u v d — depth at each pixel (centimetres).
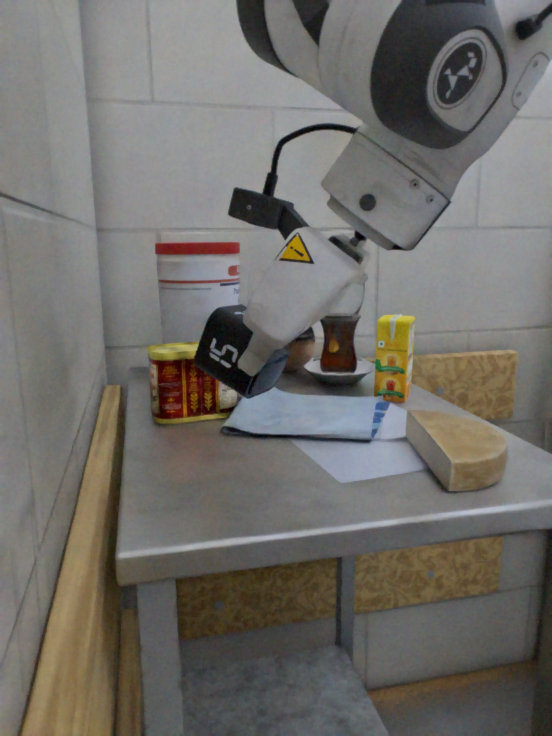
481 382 115.1
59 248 49.8
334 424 62.6
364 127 41.6
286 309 38.6
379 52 30.8
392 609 125.2
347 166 41.7
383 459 53.6
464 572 124.0
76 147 70.3
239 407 65.8
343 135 101.6
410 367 74.1
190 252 77.6
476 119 36.1
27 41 40.2
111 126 93.0
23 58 38.3
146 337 101.3
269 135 98.8
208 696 99.5
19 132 35.3
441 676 132.1
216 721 94.3
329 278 38.0
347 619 110.1
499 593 130.9
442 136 35.7
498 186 110.2
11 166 32.4
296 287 38.3
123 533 40.4
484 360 114.2
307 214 103.1
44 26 49.1
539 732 53.2
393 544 42.3
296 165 100.9
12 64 34.5
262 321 39.1
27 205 36.4
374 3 30.6
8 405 28.3
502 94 38.0
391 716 121.8
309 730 92.4
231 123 97.0
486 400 116.2
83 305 67.2
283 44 36.8
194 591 110.6
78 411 56.4
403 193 40.4
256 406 67.9
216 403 65.7
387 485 47.9
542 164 111.2
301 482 48.7
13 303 30.8
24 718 27.7
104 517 47.6
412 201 40.8
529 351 119.3
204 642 116.5
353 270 39.2
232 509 43.9
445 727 119.0
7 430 27.9
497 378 115.7
